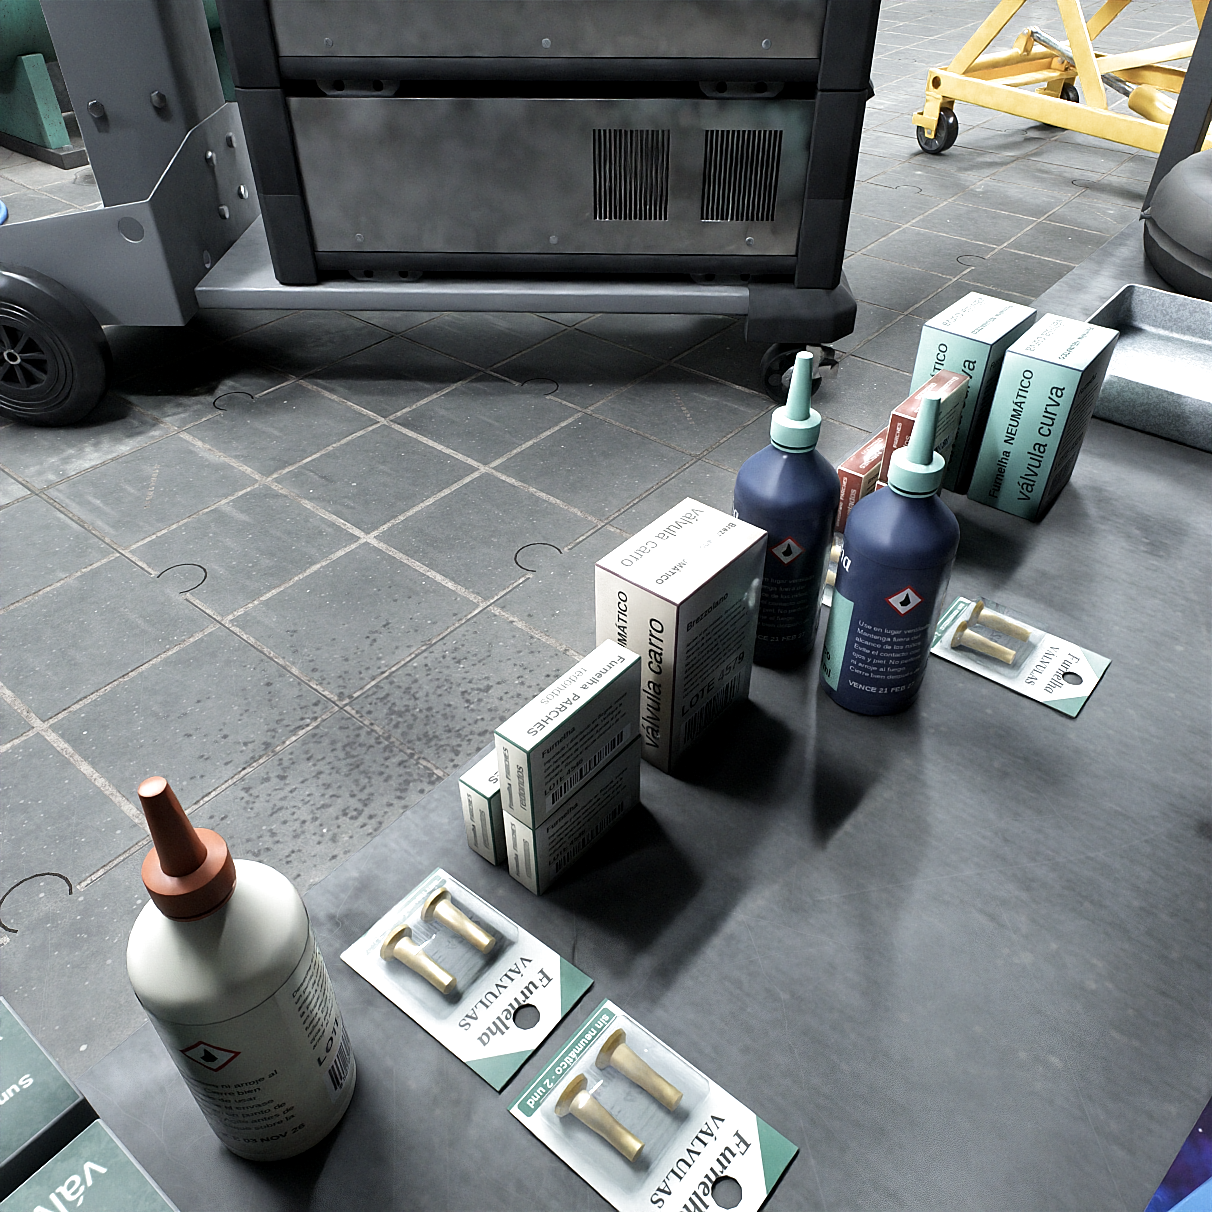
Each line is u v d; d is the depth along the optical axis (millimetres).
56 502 1050
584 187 1078
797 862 483
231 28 986
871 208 1762
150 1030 418
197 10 1156
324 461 1111
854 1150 381
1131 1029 418
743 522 502
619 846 490
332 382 1257
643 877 476
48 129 1923
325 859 702
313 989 342
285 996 325
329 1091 371
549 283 1157
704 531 496
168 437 1152
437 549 984
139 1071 405
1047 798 513
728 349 1328
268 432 1161
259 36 990
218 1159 379
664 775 525
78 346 1093
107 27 1044
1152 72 1991
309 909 463
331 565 964
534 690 832
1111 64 1718
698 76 1007
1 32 1785
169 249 1092
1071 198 1807
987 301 713
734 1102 393
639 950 447
